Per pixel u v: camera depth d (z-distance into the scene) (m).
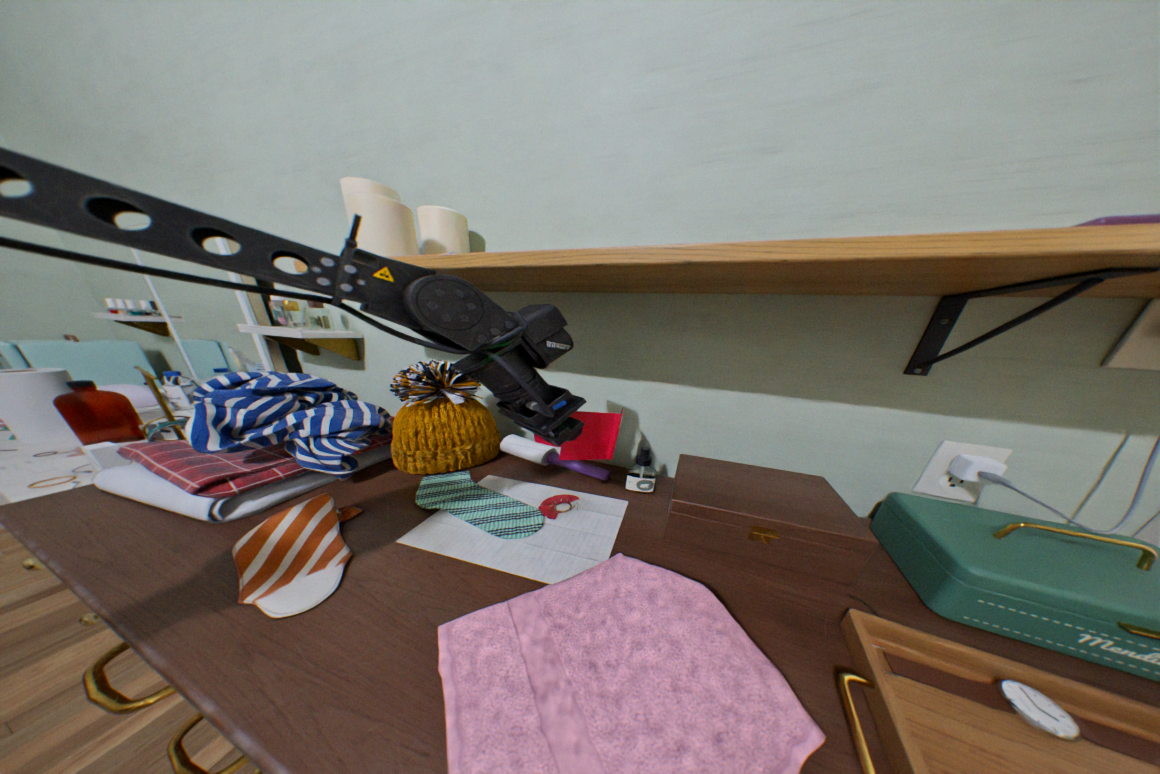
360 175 0.584
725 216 0.403
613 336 0.517
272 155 0.646
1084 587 0.251
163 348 1.198
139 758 0.608
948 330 0.361
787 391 0.451
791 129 0.351
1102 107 0.275
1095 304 0.317
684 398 0.511
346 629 0.249
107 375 1.087
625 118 0.404
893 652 0.249
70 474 0.596
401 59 0.480
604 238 0.466
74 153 0.924
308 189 0.643
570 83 0.412
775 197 0.378
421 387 0.459
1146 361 0.315
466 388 0.508
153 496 0.379
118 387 0.988
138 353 1.134
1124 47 0.261
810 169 0.358
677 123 0.386
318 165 0.612
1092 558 0.287
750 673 0.209
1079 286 0.226
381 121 0.530
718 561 0.346
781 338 0.429
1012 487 0.335
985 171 0.312
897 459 0.431
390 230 0.392
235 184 0.718
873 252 0.213
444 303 0.221
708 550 0.362
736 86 0.355
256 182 0.691
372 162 0.565
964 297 0.335
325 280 0.184
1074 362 0.337
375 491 0.448
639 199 0.431
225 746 0.631
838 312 0.396
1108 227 0.174
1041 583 0.253
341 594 0.280
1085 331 0.326
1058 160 0.293
